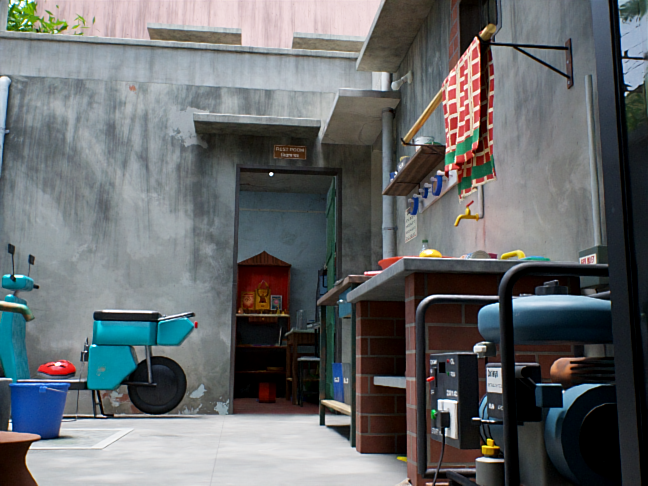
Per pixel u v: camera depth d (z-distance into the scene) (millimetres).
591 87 2238
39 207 5651
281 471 2553
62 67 5872
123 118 5858
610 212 1047
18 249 5575
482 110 2466
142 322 5099
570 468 1338
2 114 5663
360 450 3095
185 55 6016
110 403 5456
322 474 2491
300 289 8937
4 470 1075
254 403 7280
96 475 2420
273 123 5690
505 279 1312
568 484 1408
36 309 5513
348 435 3935
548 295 1623
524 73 2825
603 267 1335
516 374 1347
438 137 4033
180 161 5852
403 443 3121
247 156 5926
